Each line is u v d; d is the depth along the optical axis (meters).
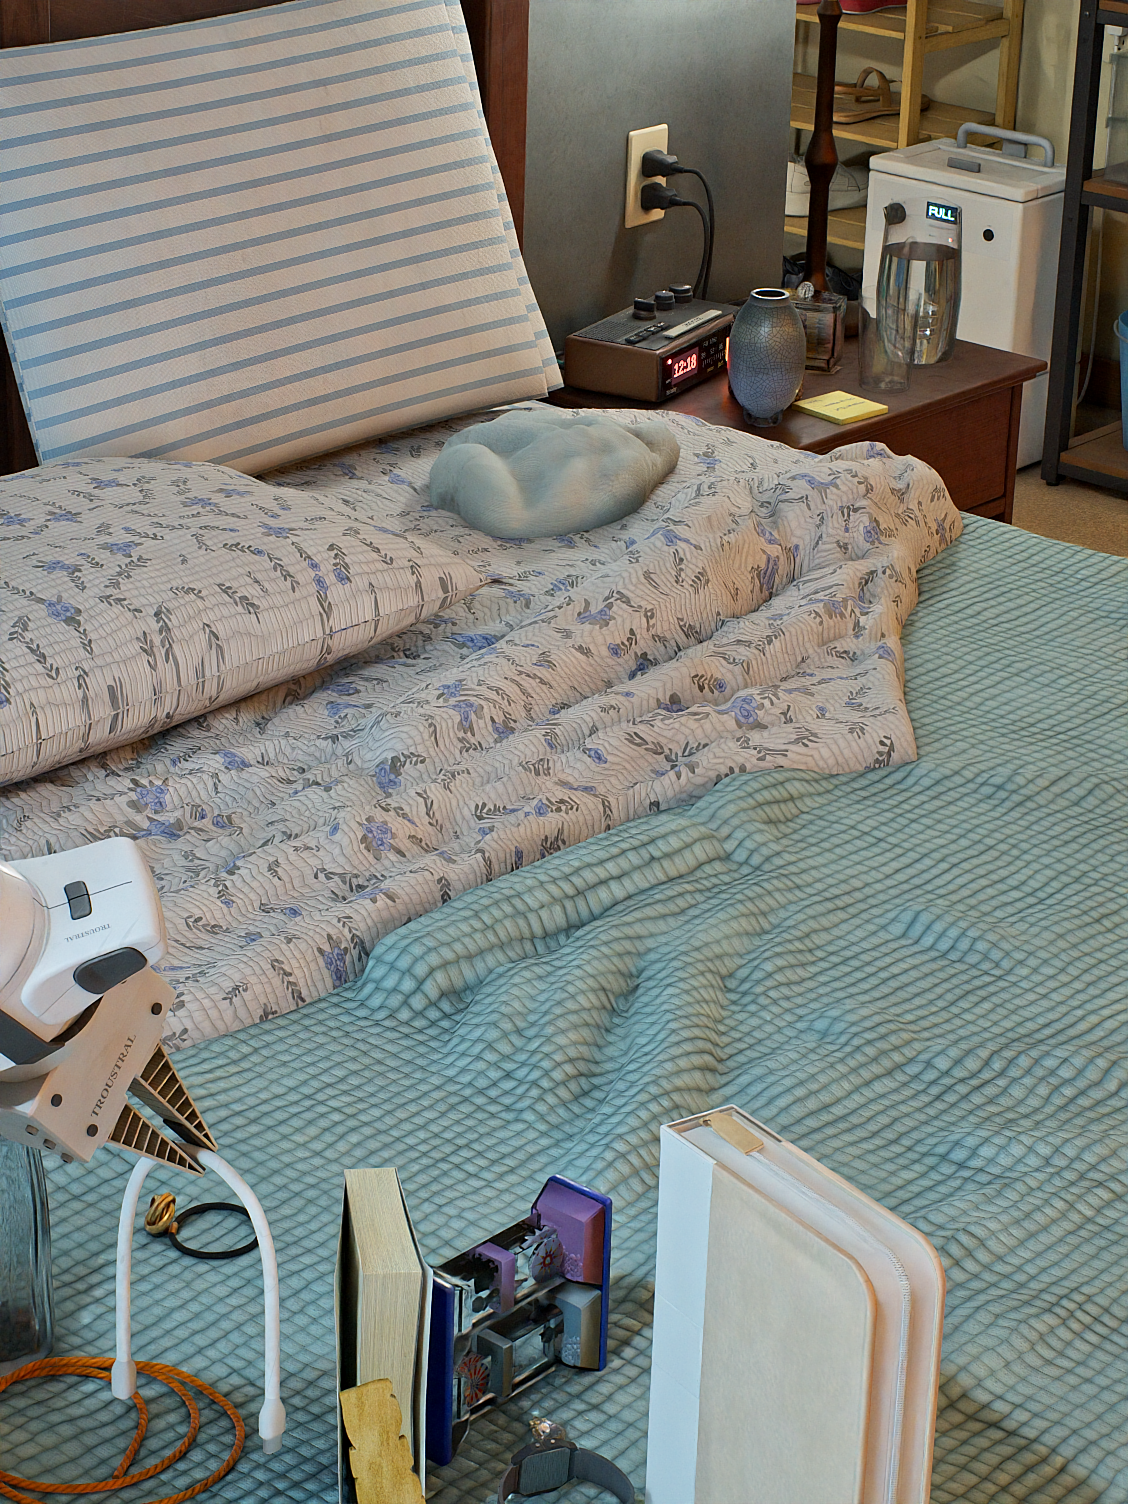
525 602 3.232
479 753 2.894
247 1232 2.247
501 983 2.534
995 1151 2.344
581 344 4.017
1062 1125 2.410
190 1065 2.443
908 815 2.883
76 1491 1.983
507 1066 2.443
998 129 5.774
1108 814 2.899
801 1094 2.418
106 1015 1.682
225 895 2.608
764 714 2.990
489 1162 2.343
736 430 3.724
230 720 2.947
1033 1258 2.246
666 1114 2.367
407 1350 1.884
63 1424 2.043
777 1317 1.830
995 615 3.321
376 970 2.545
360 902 2.601
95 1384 2.082
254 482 3.154
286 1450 2.026
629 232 4.244
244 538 2.968
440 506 3.463
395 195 3.575
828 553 3.335
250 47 3.485
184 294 3.370
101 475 3.084
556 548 3.369
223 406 3.405
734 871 2.761
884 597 3.234
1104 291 6.113
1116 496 5.723
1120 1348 2.154
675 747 2.935
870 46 6.297
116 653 2.808
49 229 3.301
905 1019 2.549
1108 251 6.086
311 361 3.476
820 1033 2.514
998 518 4.278
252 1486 1.994
